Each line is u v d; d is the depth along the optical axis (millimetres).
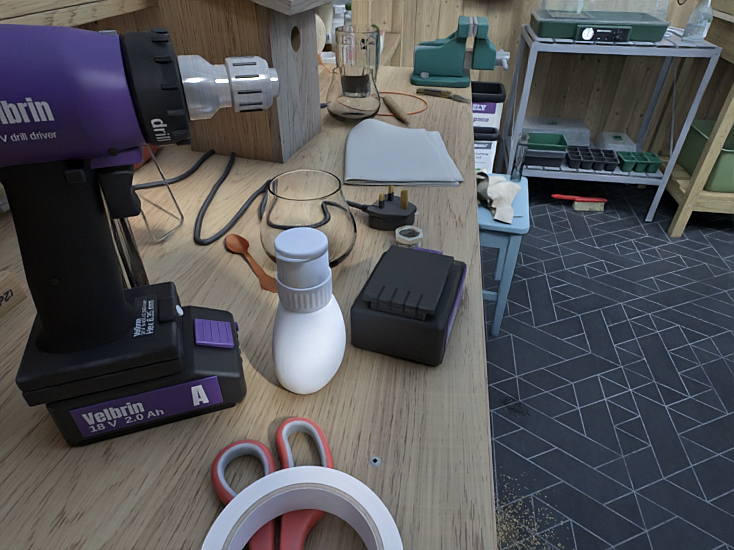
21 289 450
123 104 233
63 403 306
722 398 1586
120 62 230
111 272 297
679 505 1289
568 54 2559
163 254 521
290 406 359
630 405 1555
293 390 358
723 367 1699
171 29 655
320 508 284
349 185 668
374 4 2550
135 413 327
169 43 243
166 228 565
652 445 1436
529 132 2543
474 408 360
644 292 2043
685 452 1419
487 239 1586
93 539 281
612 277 2127
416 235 538
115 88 230
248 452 319
